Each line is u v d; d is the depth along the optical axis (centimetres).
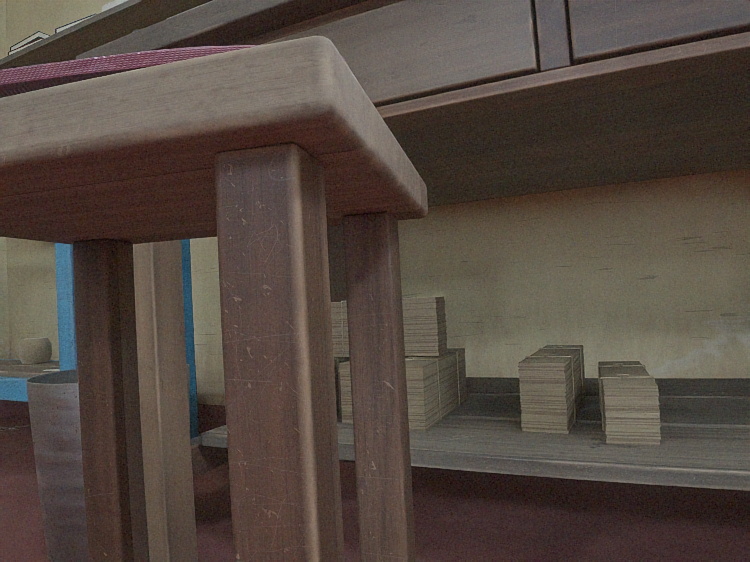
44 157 20.2
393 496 36.9
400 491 36.8
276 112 17.7
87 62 21.6
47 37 169.0
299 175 20.0
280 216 19.9
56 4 198.7
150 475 75.1
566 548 79.8
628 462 56.8
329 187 28.6
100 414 42.6
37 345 139.8
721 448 58.9
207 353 163.7
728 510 88.1
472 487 108.3
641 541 80.0
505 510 95.7
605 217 115.4
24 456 146.9
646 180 111.9
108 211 31.6
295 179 19.9
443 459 64.7
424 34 57.3
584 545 80.3
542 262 121.2
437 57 56.7
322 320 21.6
